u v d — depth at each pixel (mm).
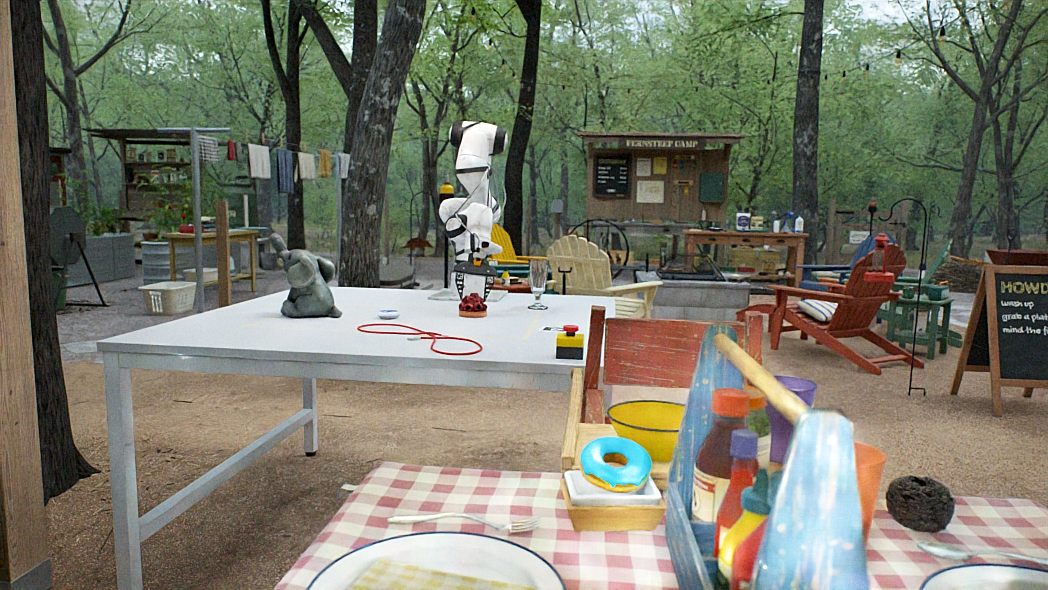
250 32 13985
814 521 489
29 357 1974
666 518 861
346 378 1803
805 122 10346
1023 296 4091
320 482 2898
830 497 486
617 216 11487
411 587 723
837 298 5200
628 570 789
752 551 544
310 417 3136
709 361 830
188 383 4383
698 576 644
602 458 934
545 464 3152
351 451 3263
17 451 1942
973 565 768
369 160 4512
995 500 985
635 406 1167
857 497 484
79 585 2089
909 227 18494
